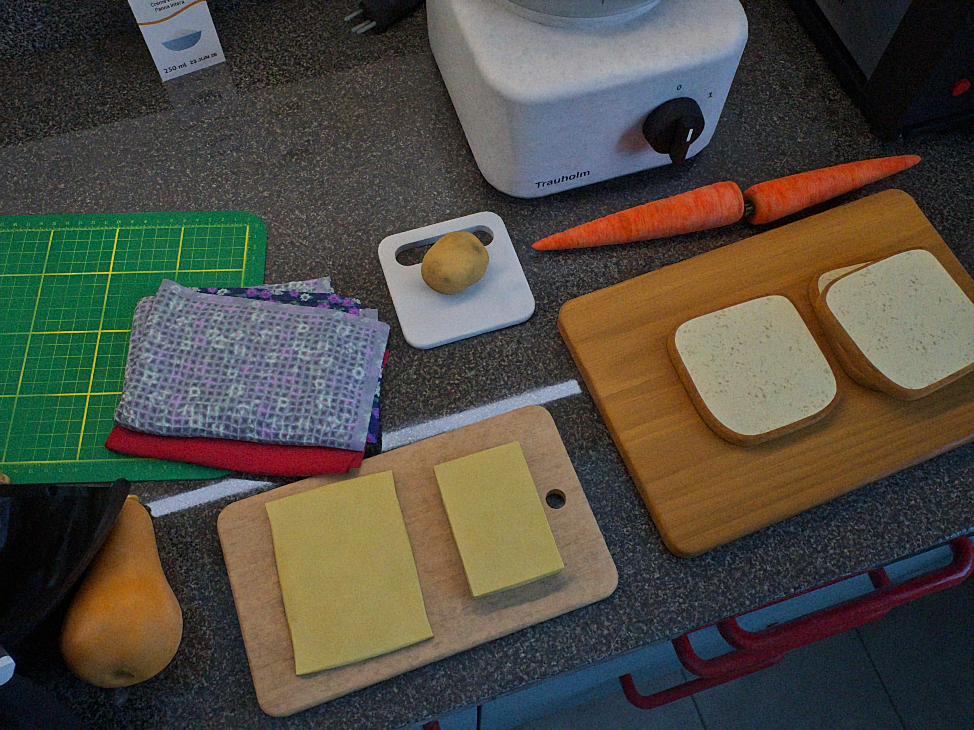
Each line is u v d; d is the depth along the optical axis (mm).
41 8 732
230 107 742
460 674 547
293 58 767
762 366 608
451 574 563
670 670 1253
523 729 1387
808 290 648
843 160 725
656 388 613
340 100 747
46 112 738
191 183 707
